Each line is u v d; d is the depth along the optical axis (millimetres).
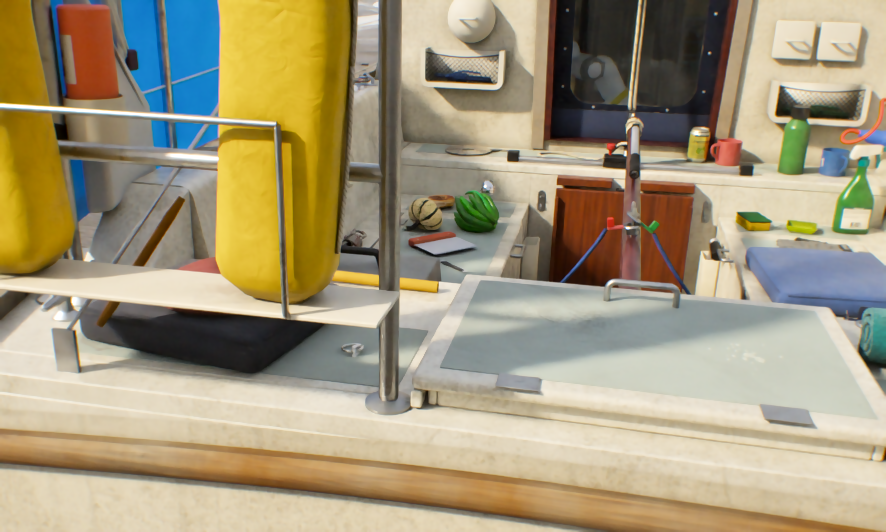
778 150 2906
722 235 2621
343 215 886
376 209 2730
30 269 961
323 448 1026
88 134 1275
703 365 1054
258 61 808
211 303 909
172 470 1056
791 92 2835
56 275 980
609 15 2937
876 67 2759
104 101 1269
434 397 1032
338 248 898
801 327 1180
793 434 933
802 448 954
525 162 2854
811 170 2816
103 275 984
